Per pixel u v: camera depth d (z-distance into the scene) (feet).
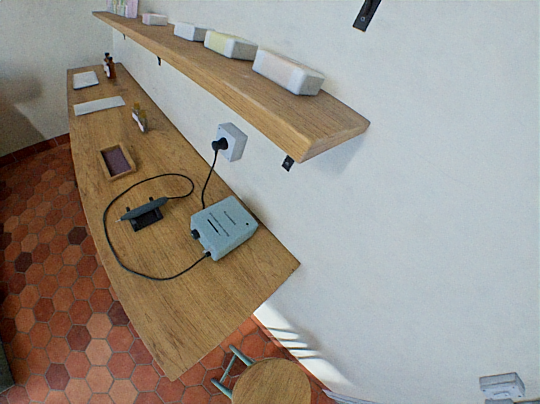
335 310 1.687
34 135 3.817
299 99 0.672
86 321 2.506
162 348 0.968
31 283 2.343
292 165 1.408
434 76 0.591
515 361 0.458
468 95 0.517
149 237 1.454
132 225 1.425
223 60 0.780
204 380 2.628
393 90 0.752
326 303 1.745
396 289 1.123
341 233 1.321
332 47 0.856
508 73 0.354
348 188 1.155
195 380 2.580
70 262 3.035
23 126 3.372
